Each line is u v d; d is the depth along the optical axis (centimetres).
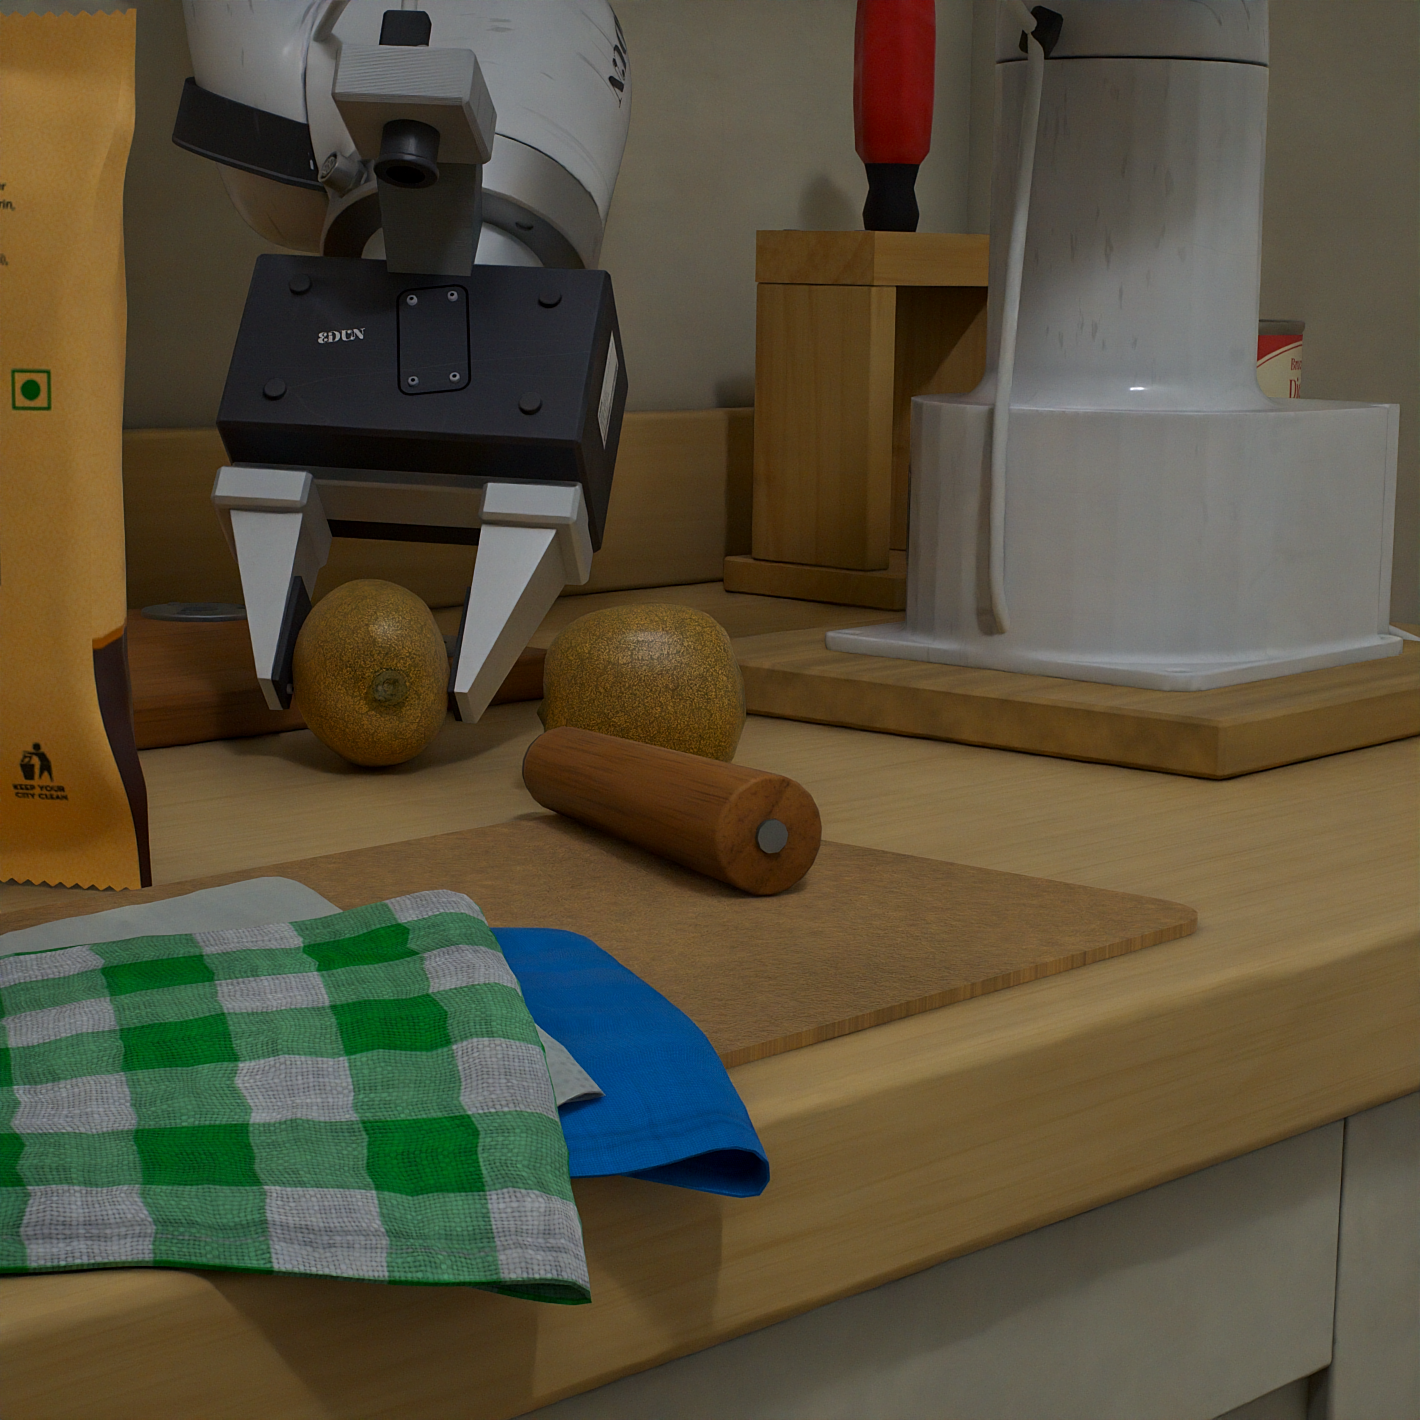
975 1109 51.9
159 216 104.2
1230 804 75.3
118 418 61.1
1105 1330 57.3
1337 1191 63.0
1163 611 85.6
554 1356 44.9
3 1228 39.7
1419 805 75.6
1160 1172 56.3
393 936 49.0
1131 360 86.7
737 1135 45.2
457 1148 43.2
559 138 84.1
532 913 60.2
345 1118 43.3
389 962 47.8
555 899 61.5
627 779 65.4
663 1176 45.1
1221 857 68.6
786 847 62.0
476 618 78.3
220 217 106.1
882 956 57.0
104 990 47.1
